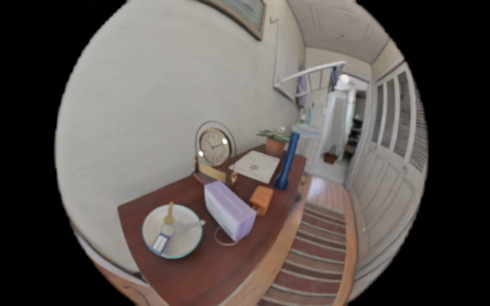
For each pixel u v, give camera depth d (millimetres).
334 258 469
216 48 275
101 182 118
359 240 493
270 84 650
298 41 972
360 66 860
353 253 409
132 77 136
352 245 509
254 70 475
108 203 131
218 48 281
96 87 65
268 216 220
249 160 467
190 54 224
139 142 203
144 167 227
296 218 1030
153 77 178
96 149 104
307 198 1340
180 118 283
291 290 311
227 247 146
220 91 365
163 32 130
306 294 231
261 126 715
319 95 1561
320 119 1665
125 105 148
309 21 656
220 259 123
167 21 114
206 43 240
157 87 198
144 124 203
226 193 189
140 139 204
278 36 533
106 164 132
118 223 149
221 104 391
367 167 1009
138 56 121
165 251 102
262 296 302
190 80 263
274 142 508
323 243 672
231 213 150
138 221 135
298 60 1112
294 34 798
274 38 513
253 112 586
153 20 83
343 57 1016
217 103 374
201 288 68
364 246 349
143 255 80
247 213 153
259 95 583
